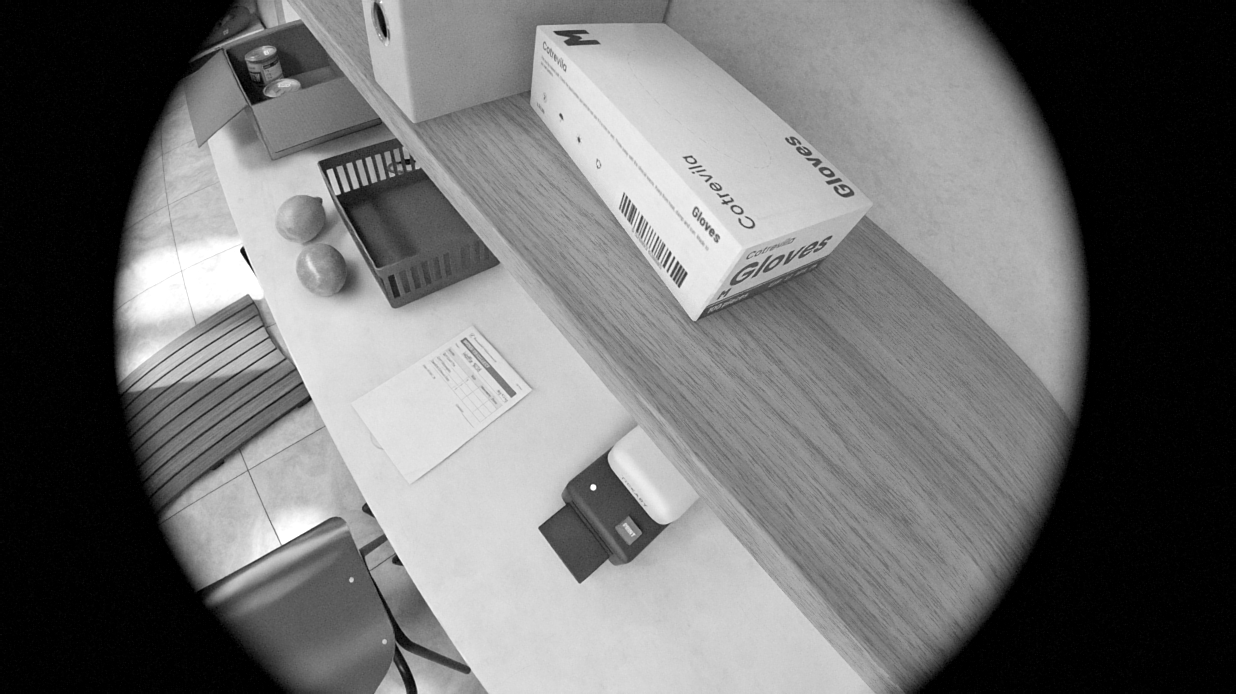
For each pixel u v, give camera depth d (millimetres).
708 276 226
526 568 513
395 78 290
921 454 233
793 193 233
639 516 508
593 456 608
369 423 564
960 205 297
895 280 316
